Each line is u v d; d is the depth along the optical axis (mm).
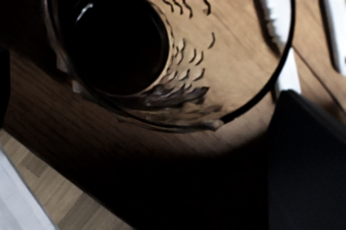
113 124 186
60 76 178
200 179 201
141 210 195
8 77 69
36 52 174
